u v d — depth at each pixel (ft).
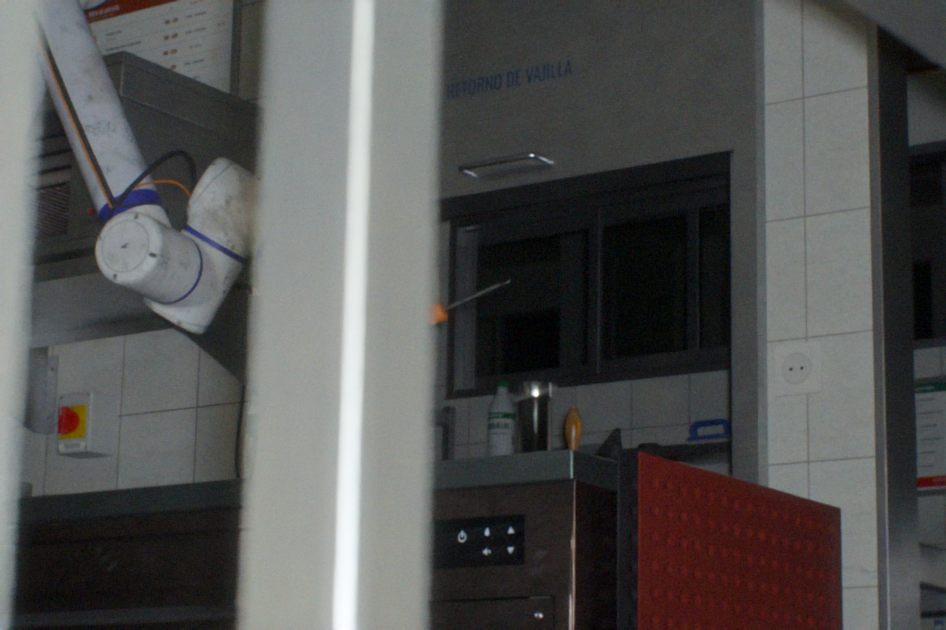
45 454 14.809
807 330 11.720
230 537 10.524
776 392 11.728
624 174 12.676
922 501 20.313
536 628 9.428
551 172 12.770
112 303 13.891
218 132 13.578
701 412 21.819
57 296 13.734
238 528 10.494
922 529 20.261
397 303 2.210
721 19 12.304
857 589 11.277
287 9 2.279
